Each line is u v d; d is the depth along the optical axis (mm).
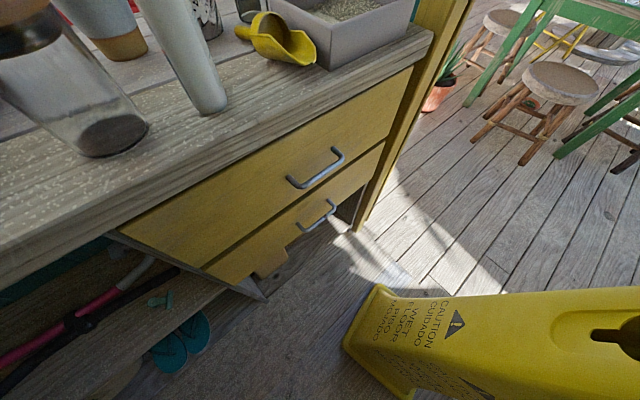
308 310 953
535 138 1315
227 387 812
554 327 242
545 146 1540
